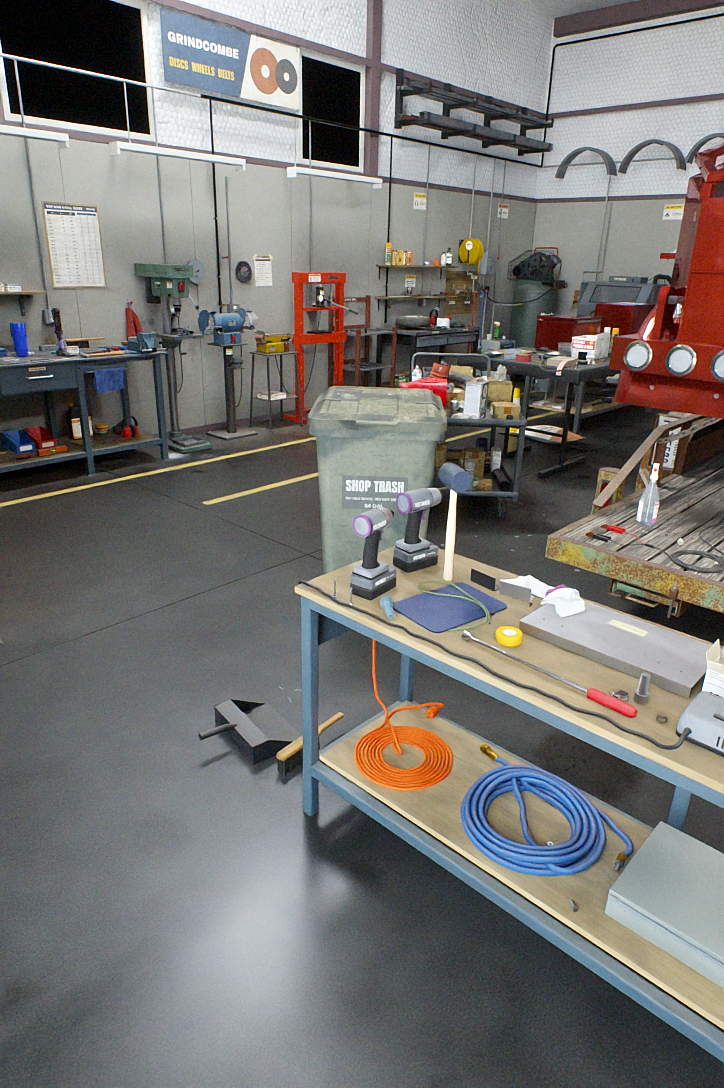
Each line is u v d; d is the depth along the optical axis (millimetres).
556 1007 1700
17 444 5662
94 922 1882
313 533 4562
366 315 8255
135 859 2081
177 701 2818
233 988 1723
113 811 2257
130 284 6125
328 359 8024
